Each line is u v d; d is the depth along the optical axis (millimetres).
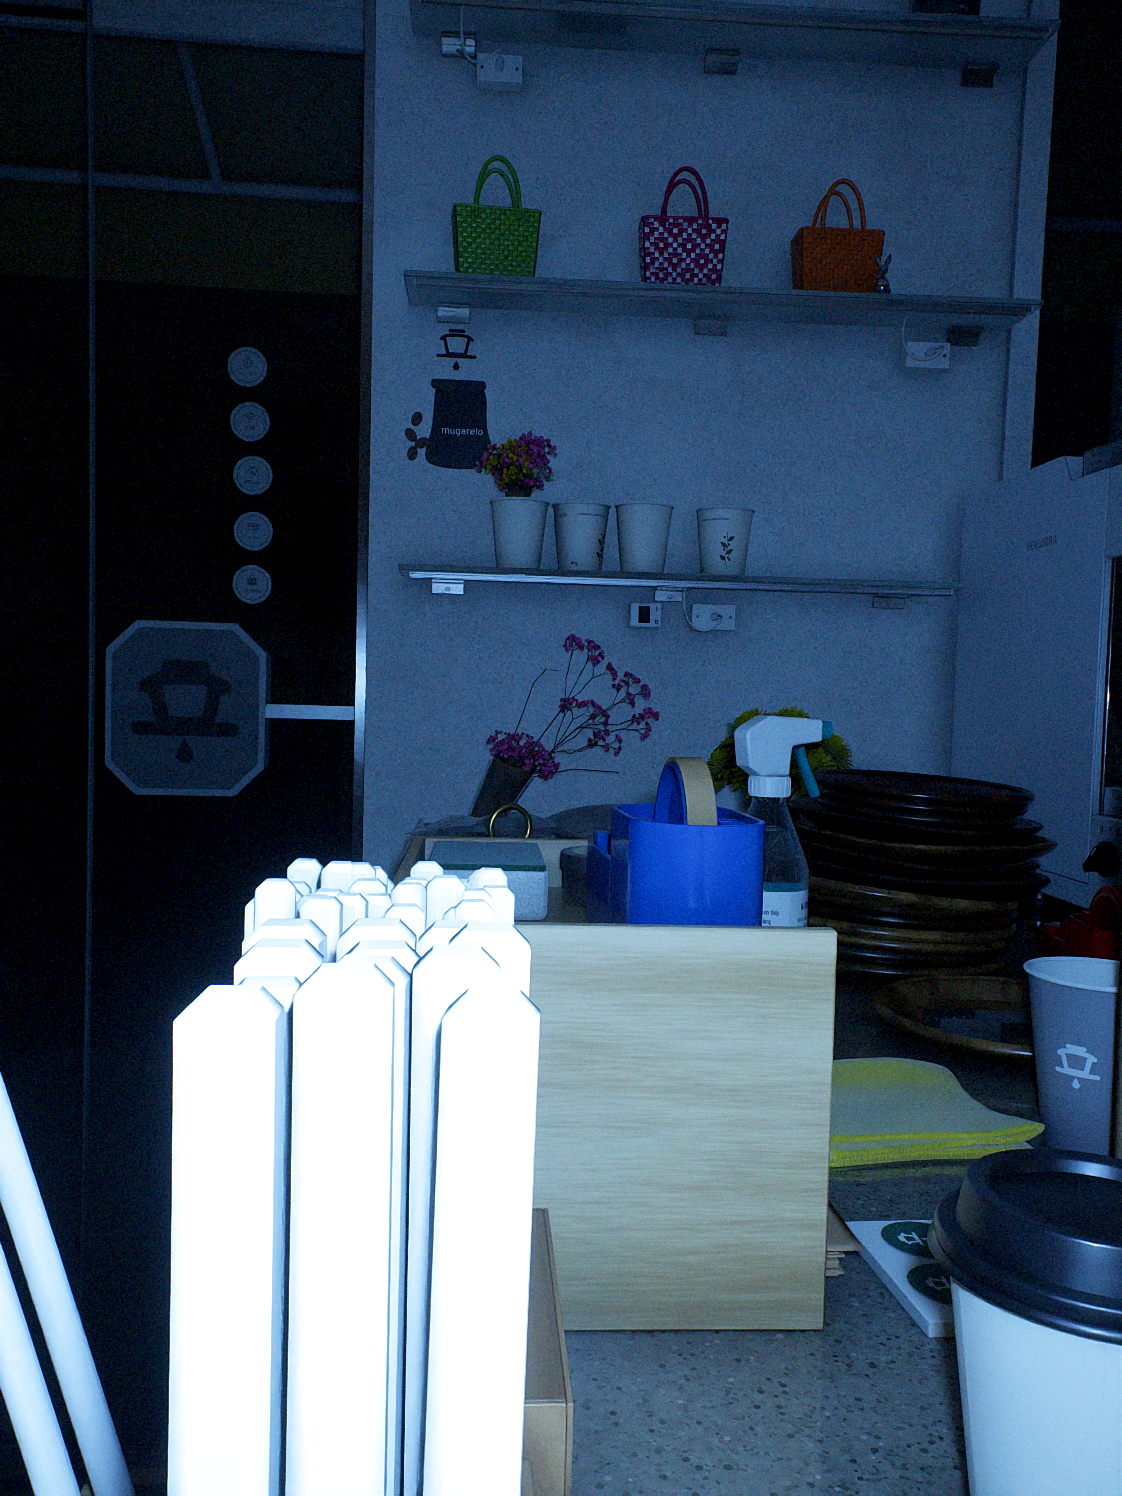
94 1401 268
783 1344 527
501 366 1695
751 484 1726
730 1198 533
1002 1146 754
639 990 526
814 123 1706
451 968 169
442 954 170
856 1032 1024
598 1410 475
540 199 1687
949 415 1739
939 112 1717
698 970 527
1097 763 1341
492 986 170
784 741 968
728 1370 506
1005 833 1199
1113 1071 740
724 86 1696
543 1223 463
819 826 1291
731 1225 534
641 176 1694
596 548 1628
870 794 1223
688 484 1720
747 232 1708
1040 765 1462
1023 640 1516
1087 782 1350
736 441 1721
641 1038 527
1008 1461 365
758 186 1706
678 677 1733
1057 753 1421
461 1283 156
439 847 770
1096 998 737
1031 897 1682
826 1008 532
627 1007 526
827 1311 557
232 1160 151
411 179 1674
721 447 1721
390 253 1677
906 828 1189
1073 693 1387
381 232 1675
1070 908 1698
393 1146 170
